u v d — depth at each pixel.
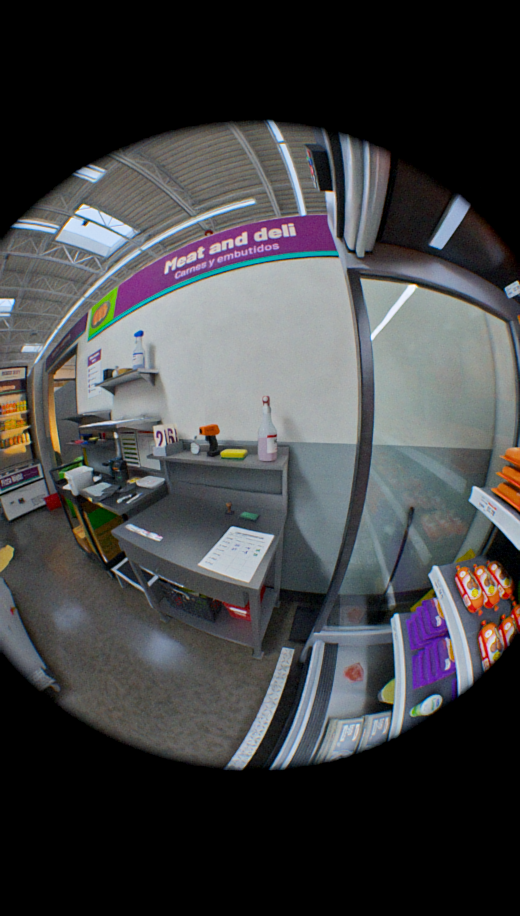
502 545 0.210
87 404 1.451
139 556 0.713
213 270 0.821
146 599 1.089
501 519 0.143
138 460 1.302
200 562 0.617
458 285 0.171
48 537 1.430
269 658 0.695
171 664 0.592
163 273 0.914
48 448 2.285
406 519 0.794
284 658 0.583
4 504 1.236
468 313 0.422
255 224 0.664
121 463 1.198
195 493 1.135
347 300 0.681
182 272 0.876
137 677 0.417
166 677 0.486
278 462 0.807
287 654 0.606
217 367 0.958
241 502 1.042
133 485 1.158
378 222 0.134
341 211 0.161
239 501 1.045
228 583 0.534
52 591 0.765
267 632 0.897
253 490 1.042
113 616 0.833
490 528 0.266
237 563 0.618
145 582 0.849
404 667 0.172
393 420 0.742
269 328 0.833
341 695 0.245
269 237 0.676
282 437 0.930
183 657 0.664
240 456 0.865
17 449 1.904
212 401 1.008
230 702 0.378
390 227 0.147
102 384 1.085
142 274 0.964
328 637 0.513
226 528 0.837
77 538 1.296
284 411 0.901
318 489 0.926
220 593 0.582
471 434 0.582
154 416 1.163
